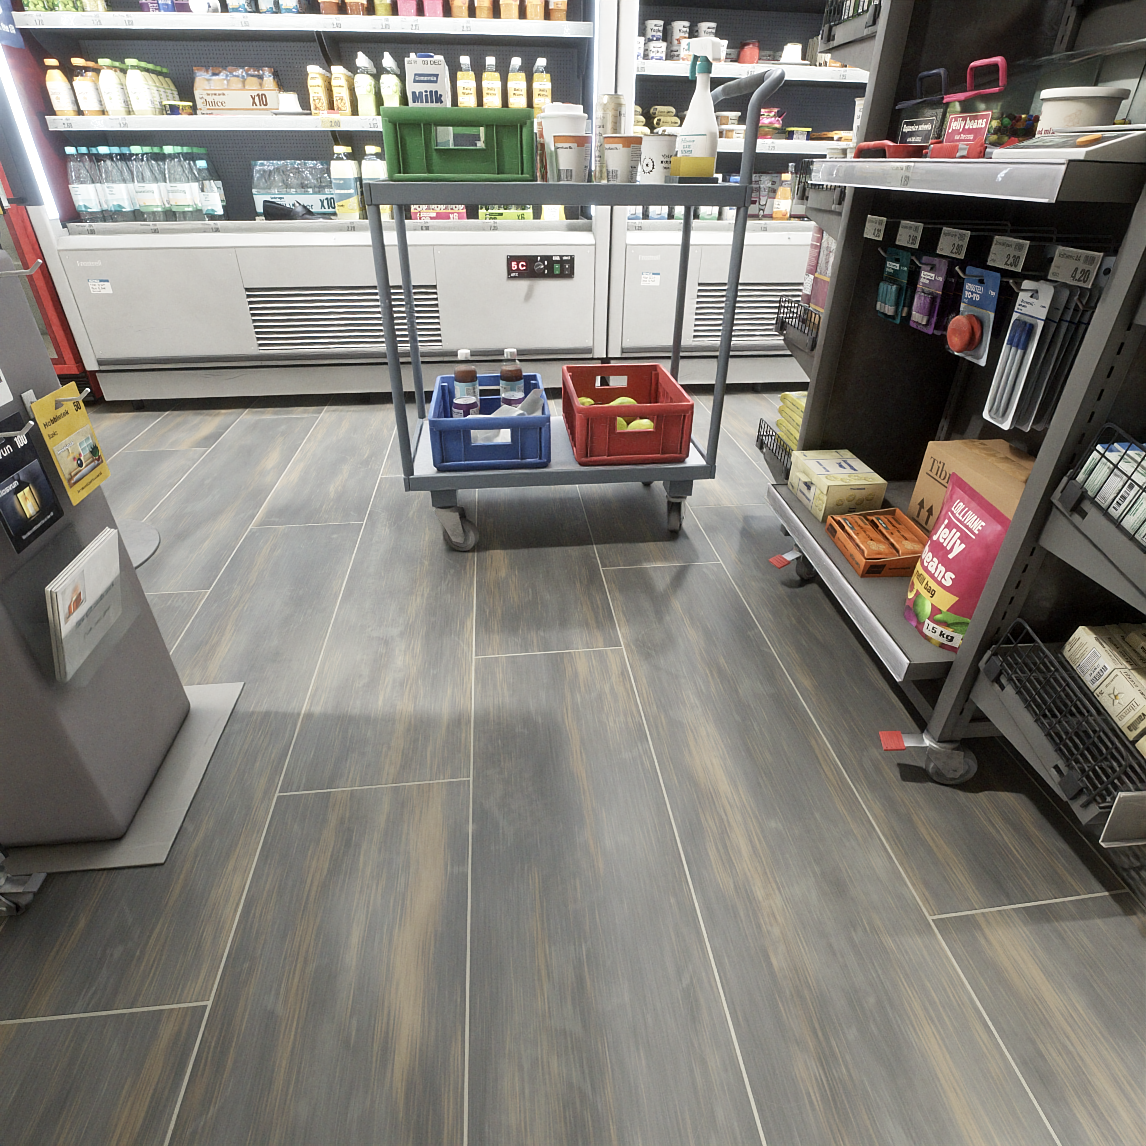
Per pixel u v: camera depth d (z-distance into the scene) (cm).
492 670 127.0
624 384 269.1
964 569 92.1
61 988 76.9
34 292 231.7
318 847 93.8
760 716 117.2
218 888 88.2
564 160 124.5
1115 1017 75.3
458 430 149.5
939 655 96.6
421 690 122.0
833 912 86.4
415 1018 75.1
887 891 88.9
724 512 185.2
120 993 76.6
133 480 199.6
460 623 139.7
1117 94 75.9
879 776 105.8
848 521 123.4
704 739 112.4
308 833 95.7
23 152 131.8
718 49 129.1
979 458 112.4
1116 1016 75.4
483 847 94.2
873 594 110.2
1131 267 64.0
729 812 99.7
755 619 142.1
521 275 239.4
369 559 161.5
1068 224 107.6
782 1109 67.9
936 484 117.7
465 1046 72.7
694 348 261.0
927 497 120.4
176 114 224.2
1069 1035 73.8
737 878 90.5
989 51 108.1
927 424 144.0
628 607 145.4
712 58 129.1
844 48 121.9
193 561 159.8
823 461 137.4
